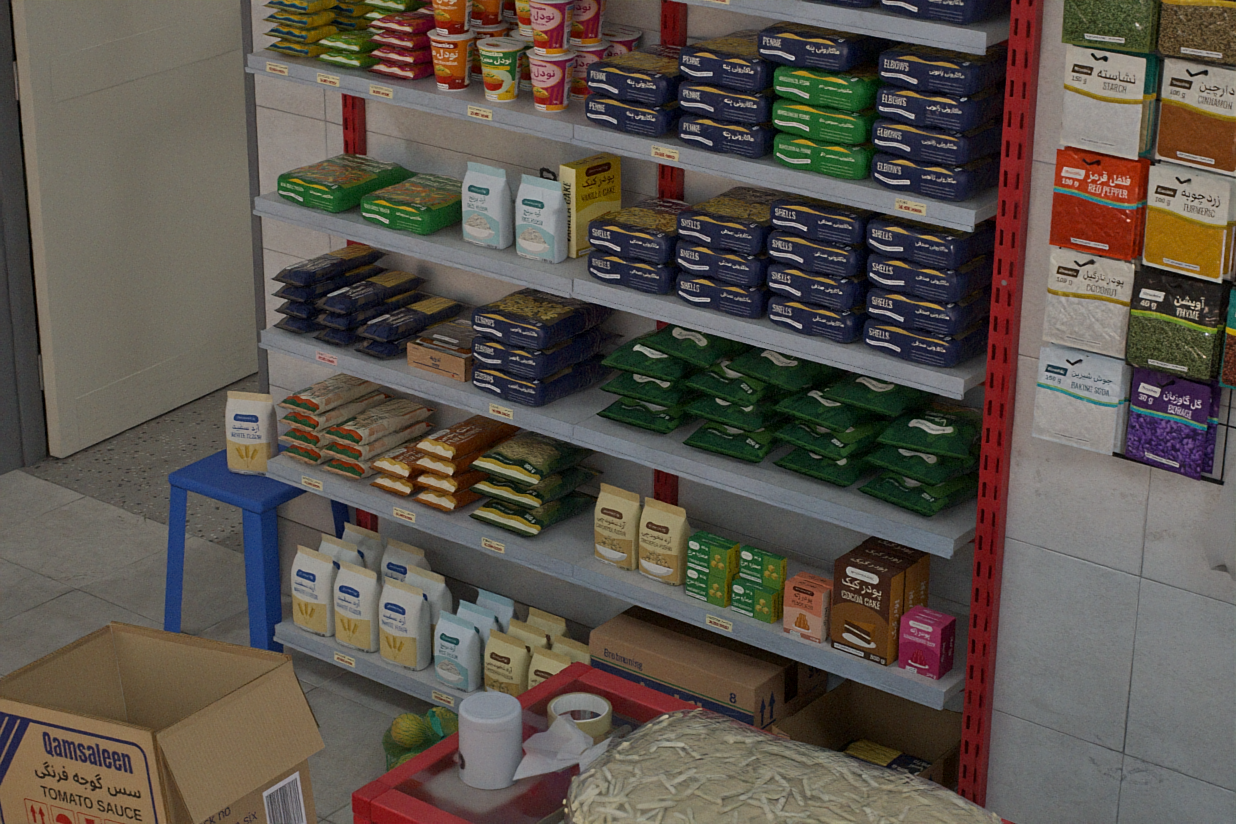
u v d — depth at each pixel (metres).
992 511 4.292
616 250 4.698
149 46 6.765
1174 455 3.988
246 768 3.344
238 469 5.689
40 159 6.519
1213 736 4.184
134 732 3.261
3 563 6.235
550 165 5.150
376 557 5.636
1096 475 4.173
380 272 5.462
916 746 4.957
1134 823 4.335
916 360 4.353
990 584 4.340
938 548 4.428
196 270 7.124
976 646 4.398
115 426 6.978
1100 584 4.232
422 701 5.589
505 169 5.231
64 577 6.162
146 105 6.809
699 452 4.760
